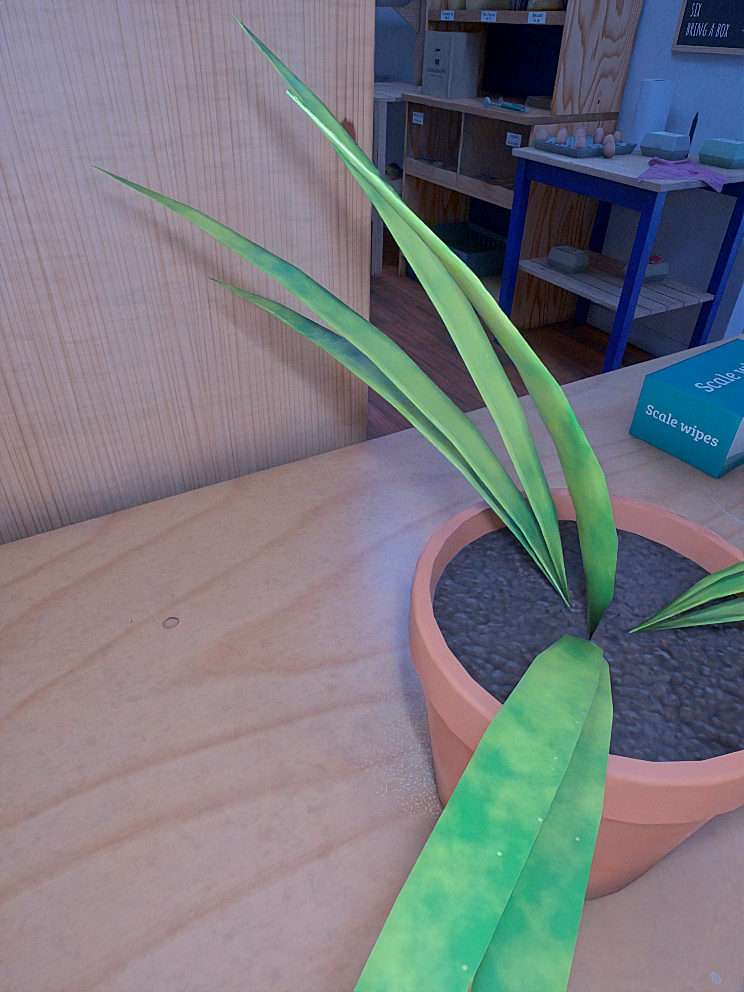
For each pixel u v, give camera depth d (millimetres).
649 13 2517
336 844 302
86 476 496
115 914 276
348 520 494
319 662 386
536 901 125
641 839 227
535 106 2786
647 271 2572
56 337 433
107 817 309
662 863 298
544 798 128
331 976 260
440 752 271
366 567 453
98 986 256
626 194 2181
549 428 175
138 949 266
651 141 2399
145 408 491
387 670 382
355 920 277
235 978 259
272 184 451
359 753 339
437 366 2779
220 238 269
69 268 415
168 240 436
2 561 450
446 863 112
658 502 521
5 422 446
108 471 503
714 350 617
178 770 329
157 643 395
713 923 278
